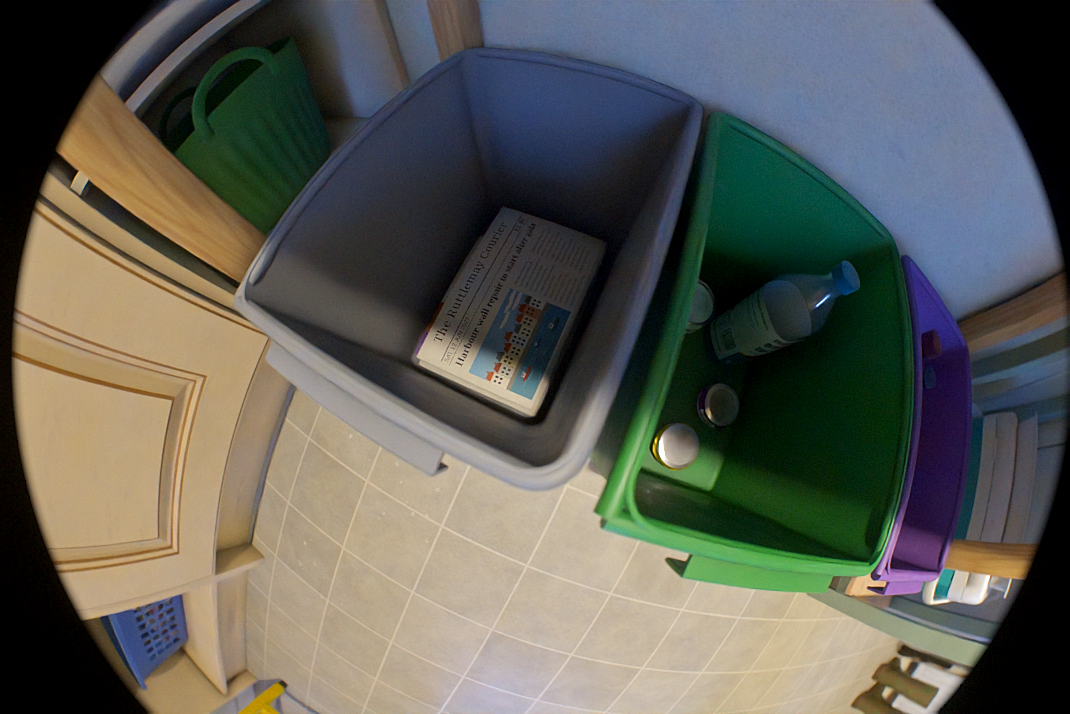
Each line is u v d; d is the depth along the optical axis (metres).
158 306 0.145
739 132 0.209
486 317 0.431
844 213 0.208
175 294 0.165
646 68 0.237
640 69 0.241
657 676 0.355
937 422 0.199
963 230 0.104
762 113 0.216
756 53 0.154
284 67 0.188
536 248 0.457
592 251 0.457
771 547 0.128
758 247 0.331
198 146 0.148
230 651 0.243
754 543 0.141
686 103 0.209
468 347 0.421
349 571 0.402
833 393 0.249
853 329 0.239
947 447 0.165
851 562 0.116
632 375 0.233
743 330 0.354
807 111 0.177
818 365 0.288
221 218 0.122
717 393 0.417
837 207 0.209
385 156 0.233
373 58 0.283
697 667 0.355
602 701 0.341
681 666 0.358
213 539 0.252
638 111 0.246
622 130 0.278
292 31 0.197
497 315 0.432
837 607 0.280
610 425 0.240
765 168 0.229
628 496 0.130
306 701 0.283
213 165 0.188
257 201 0.297
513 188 0.445
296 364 0.154
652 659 0.367
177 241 0.094
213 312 0.226
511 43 0.255
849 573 0.112
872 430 0.178
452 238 0.423
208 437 0.250
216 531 0.262
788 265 0.325
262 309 0.157
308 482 0.437
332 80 0.330
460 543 0.424
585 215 0.441
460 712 0.328
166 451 0.179
